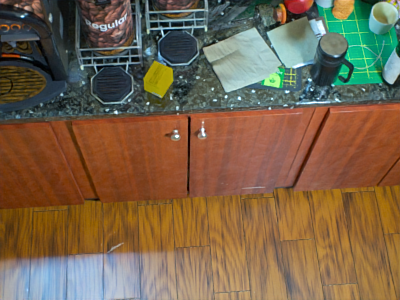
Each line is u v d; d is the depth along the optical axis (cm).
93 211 258.4
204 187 242.7
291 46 187.8
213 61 185.5
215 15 193.8
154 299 243.5
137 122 186.1
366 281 248.9
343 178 245.1
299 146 217.2
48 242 252.2
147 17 192.8
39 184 226.7
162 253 251.5
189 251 252.2
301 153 222.8
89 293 243.8
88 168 216.2
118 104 179.3
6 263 248.0
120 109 178.6
